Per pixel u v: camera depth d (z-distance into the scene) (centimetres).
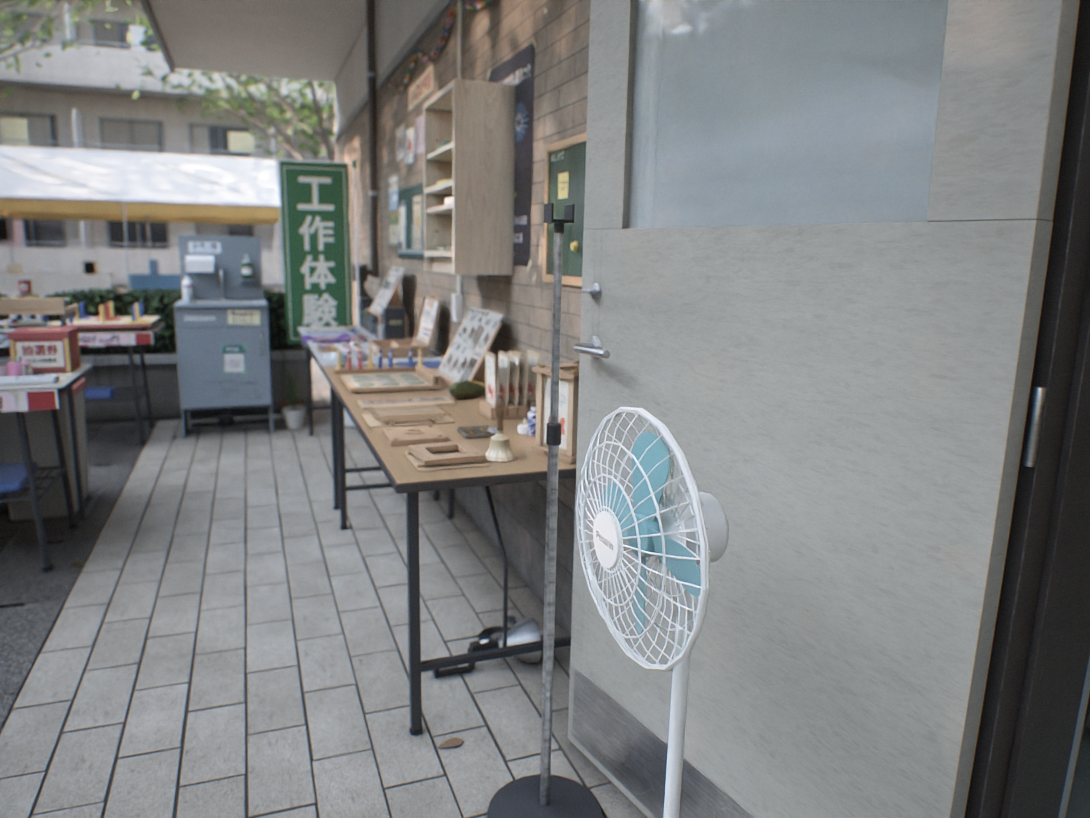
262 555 300.9
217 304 474.4
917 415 101.8
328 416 556.6
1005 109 88.7
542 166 245.8
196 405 480.6
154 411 530.3
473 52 311.6
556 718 199.2
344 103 709.2
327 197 506.1
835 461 113.9
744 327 127.6
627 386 156.7
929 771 104.1
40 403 264.6
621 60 149.7
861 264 107.4
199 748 182.8
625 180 152.5
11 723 189.4
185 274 507.8
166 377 529.1
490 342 273.6
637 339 152.6
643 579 103.9
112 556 295.4
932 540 101.3
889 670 108.5
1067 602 102.2
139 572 281.6
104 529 323.5
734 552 133.8
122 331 447.7
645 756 161.3
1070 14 83.6
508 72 272.0
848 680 114.8
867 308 107.1
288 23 574.0
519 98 262.5
